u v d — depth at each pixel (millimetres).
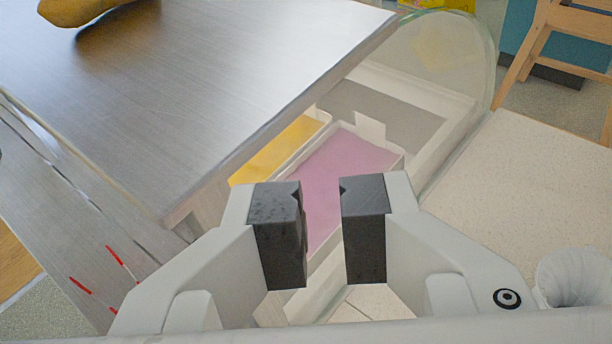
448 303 59
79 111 351
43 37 442
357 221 81
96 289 656
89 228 736
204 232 310
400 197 83
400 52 2457
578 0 1598
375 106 945
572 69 1948
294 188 90
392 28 388
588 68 1973
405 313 555
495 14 2590
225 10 429
